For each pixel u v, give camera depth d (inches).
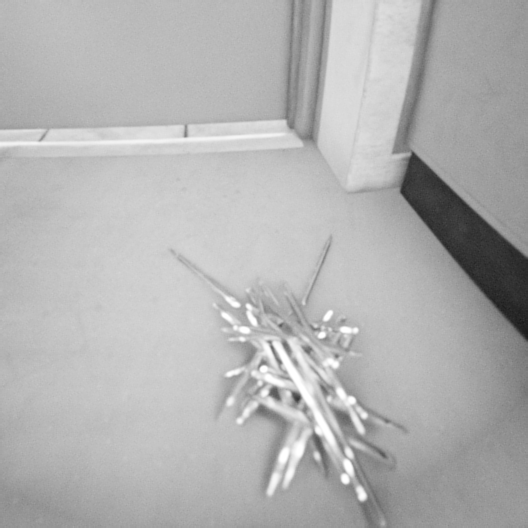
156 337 13.44
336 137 23.56
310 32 25.08
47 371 12.05
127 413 10.79
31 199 22.31
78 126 31.22
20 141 29.96
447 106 16.19
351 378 11.49
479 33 13.81
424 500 8.94
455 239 15.93
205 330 13.71
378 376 11.49
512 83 12.26
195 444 9.98
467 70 14.68
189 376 11.90
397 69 18.27
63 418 10.68
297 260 17.10
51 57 28.48
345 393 9.26
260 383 10.83
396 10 16.92
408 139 19.85
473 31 14.16
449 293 14.32
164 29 27.84
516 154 12.16
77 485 9.31
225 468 9.47
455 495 9.03
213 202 21.93
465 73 14.82
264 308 13.70
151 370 12.13
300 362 10.08
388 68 18.23
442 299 14.08
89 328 13.79
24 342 13.09
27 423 10.59
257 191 22.76
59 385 11.61
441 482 9.22
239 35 28.20
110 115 30.83
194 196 22.57
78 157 27.34
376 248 17.29
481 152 13.92
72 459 9.78
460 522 8.66
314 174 24.11
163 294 15.53
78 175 25.01
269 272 16.51
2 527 8.80
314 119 28.07
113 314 14.48
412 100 19.68
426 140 18.02
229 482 9.22
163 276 16.56
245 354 12.62
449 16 15.68
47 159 27.07
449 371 11.52
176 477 9.35
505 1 12.37
